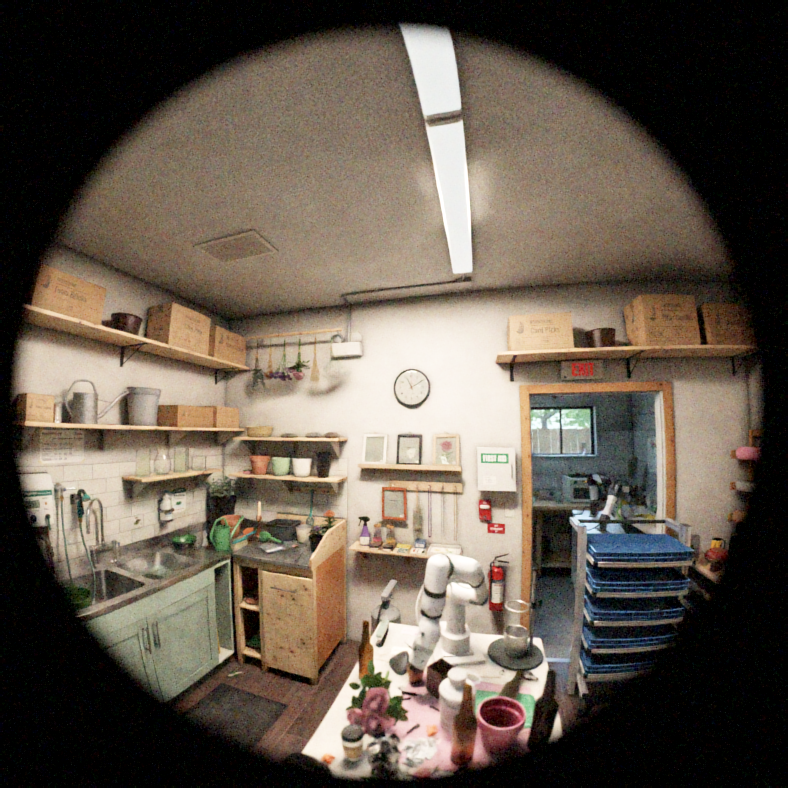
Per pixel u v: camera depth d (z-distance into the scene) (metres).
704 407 2.116
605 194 1.430
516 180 1.400
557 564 3.845
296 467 2.730
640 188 1.346
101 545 1.874
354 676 1.134
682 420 2.156
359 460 2.784
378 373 2.806
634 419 4.152
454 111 0.994
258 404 3.101
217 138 1.139
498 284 2.512
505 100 0.994
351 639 2.666
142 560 2.108
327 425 2.891
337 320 2.954
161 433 2.490
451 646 1.239
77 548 1.761
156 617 1.671
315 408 2.937
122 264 2.048
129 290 2.210
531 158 1.260
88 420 1.754
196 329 2.521
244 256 2.057
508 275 2.356
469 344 2.622
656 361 2.239
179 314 2.354
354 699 0.889
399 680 1.114
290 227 1.783
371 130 1.153
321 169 1.354
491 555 2.439
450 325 2.676
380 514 2.696
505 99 0.990
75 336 1.835
